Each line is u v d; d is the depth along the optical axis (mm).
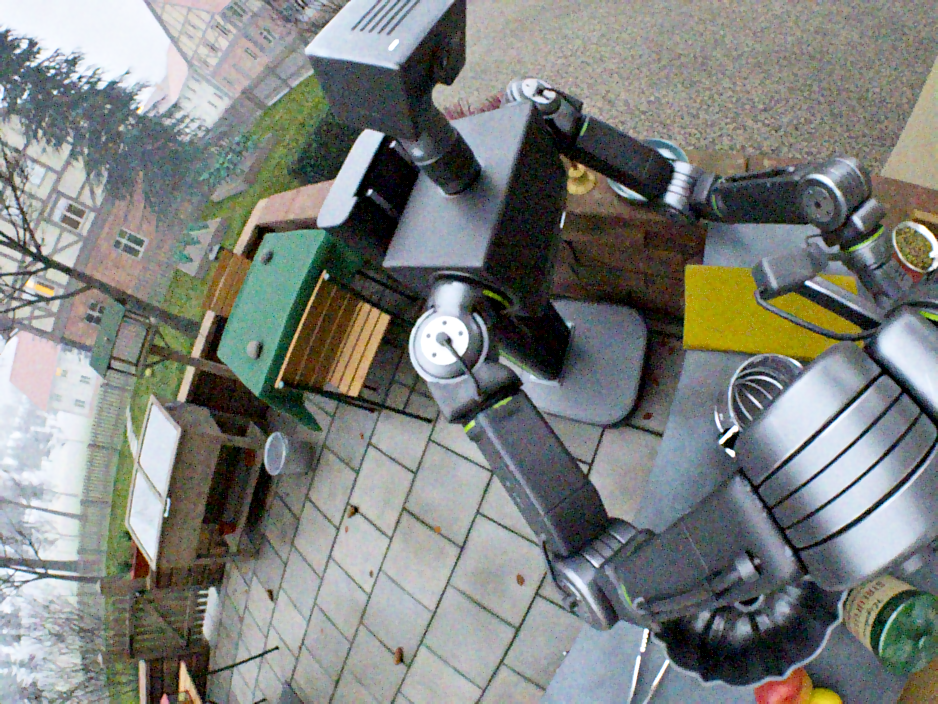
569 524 293
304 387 1120
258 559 2157
